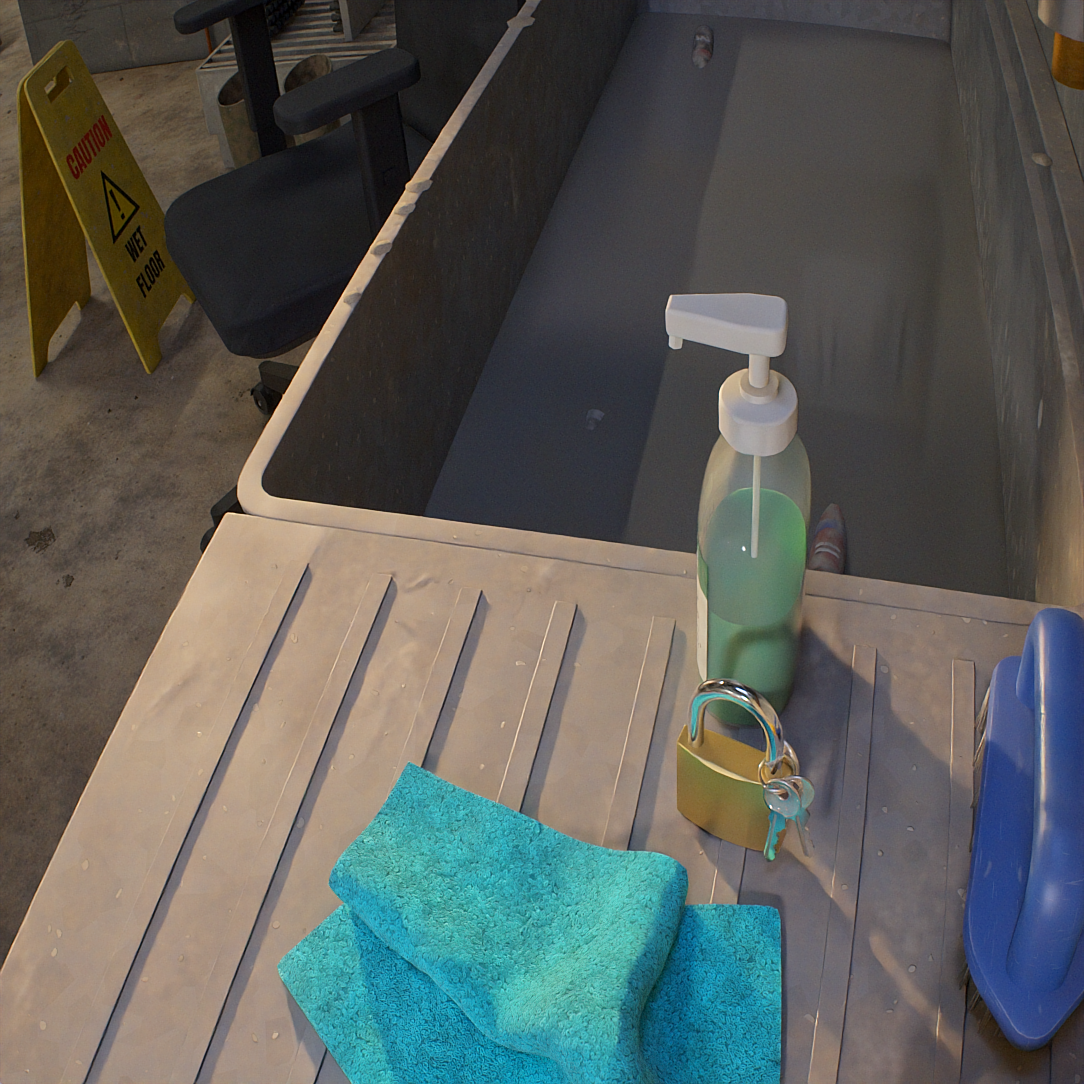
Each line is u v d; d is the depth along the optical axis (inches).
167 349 94.92
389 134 55.53
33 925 18.82
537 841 18.87
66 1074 16.78
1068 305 26.85
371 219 58.05
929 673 20.21
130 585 76.18
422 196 34.22
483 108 38.81
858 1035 15.99
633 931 16.71
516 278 44.67
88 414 90.45
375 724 21.11
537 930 17.74
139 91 138.47
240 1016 17.44
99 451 86.81
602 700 20.85
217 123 112.76
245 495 25.82
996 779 16.86
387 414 33.36
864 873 17.80
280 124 52.95
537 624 22.23
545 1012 15.83
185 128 126.65
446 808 19.55
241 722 21.49
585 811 19.35
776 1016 16.28
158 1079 16.75
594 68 54.14
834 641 21.02
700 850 18.56
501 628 22.28
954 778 18.60
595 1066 14.86
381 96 53.60
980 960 14.96
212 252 64.46
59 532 80.99
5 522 82.78
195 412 88.21
